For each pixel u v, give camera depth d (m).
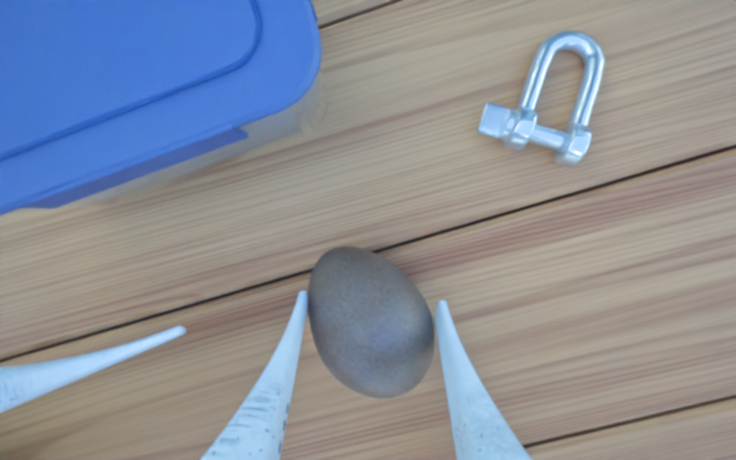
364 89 0.219
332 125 0.221
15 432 0.245
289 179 0.224
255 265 0.228
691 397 0.212
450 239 0.219
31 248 0.239
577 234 0.213
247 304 0.230
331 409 0.228
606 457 0.217
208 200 0.229
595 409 0.217
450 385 0.154
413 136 0.218
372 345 0.164
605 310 0.214
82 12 0.144
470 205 0.217
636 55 0.207
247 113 0.142
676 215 0.209
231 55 0.140
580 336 0.216
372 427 0.227
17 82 0.147
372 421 0.227
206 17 0.140
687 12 0.204
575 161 0.195
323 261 0.187
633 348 0.214
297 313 0.168
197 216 0.230
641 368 0.214
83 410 0.241
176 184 0.230
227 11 0.139
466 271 0.219
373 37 0.217
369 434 0.227
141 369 0.236
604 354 0.215
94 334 0.251
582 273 0.214
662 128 0.208
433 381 0.223
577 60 0.209
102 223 0.234
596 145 0.211
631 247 0.211
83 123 0.146
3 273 0.241
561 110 0.211
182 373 0.235
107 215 0.234
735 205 0.206
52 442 0.243
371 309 0.167
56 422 0.242
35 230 0.238
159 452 0.238
